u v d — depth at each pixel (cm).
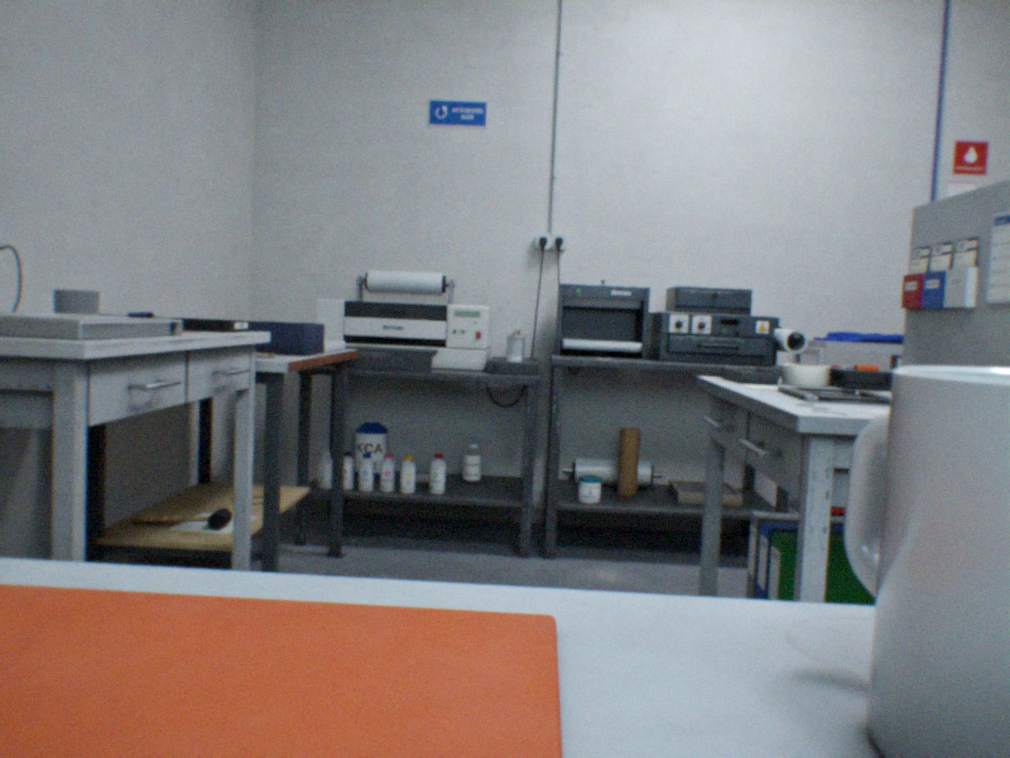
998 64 409.5
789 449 162.5
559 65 415.0
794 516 230.1
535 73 417.6
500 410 428.2
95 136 276.0
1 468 235.5
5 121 230.1
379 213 424.4
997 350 190.0
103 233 283.8
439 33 418.0
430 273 411.1
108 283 288.6
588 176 419.7
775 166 416.1
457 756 20.9
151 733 21.4
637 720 24.7
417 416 429.9
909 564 21.9
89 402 162.5
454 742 21.6
